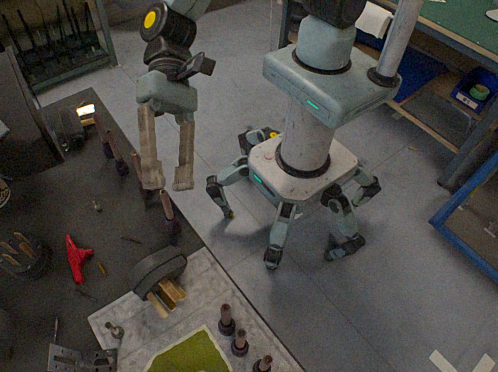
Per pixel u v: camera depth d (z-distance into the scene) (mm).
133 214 528
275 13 2888
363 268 1377
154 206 539
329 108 754
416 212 1563
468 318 1233
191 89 526
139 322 418
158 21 485
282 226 1109
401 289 1317
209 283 457
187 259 479
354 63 853
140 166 497
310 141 1022
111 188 559
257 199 1589
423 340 1183
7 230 498
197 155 1754
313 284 1331
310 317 1245
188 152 525
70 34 2510
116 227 512
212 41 2518
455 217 1404
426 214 1557
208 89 2116
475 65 1948
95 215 524
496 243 1321
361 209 1568
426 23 1292
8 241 448
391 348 1167
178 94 499
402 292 1308
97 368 382
